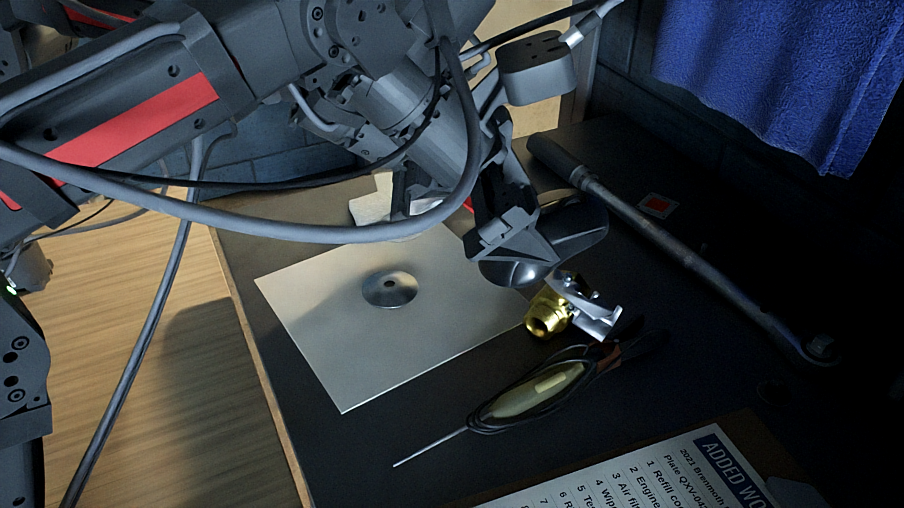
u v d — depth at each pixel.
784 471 0.533
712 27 0.684
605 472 0.530
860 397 0.595
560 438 0.560
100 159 0.305
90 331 0.804
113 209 1.001
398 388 0.600
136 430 0.694
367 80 0.409
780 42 0.616
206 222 0.251
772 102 0.635
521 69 0.420
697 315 0.675
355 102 0.425
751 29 0.637
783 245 0.765
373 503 0.513
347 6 0.347
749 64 0.652
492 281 0.521
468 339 0.646
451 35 0.408
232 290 2.000
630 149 0.932
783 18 0.606
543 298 0.635
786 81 0.615
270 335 0.651
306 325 0.660
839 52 0.565
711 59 0.691
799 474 0.531
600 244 0.765
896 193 0.668
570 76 0.426
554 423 0.572
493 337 0.649
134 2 0.565
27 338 0.302
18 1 0.585
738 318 0.672
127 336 0.798
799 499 0.503
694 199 0.837
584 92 1.074
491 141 0.460
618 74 1.008
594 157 0.915
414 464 0.540
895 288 0.654
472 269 0.727
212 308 0.836
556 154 0.863
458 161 0.452
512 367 0.620
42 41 0.628
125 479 0.650
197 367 0.761
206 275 0.885
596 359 0.604
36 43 0.622
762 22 0.625
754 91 0.657
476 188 0.453
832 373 0.608
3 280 0.328
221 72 0.322
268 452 0.674
